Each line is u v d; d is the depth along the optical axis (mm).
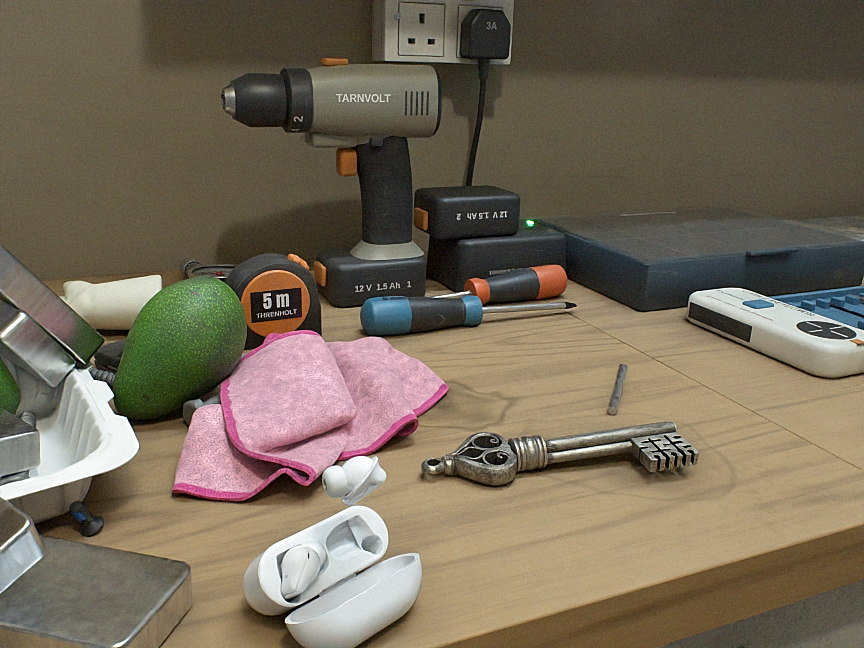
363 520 329
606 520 386
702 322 668
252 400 440
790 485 424
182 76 753
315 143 659
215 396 475
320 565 301
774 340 601
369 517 331
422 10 787
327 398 449
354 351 504
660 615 349
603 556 358
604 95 946
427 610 319
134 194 768
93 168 747
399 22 781
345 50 806
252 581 297
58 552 318
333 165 839
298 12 777
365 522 329
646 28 940
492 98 889
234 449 410
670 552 362
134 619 281
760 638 439
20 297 423
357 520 329
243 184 808
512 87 894
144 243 787
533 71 899
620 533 376
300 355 480
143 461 428
